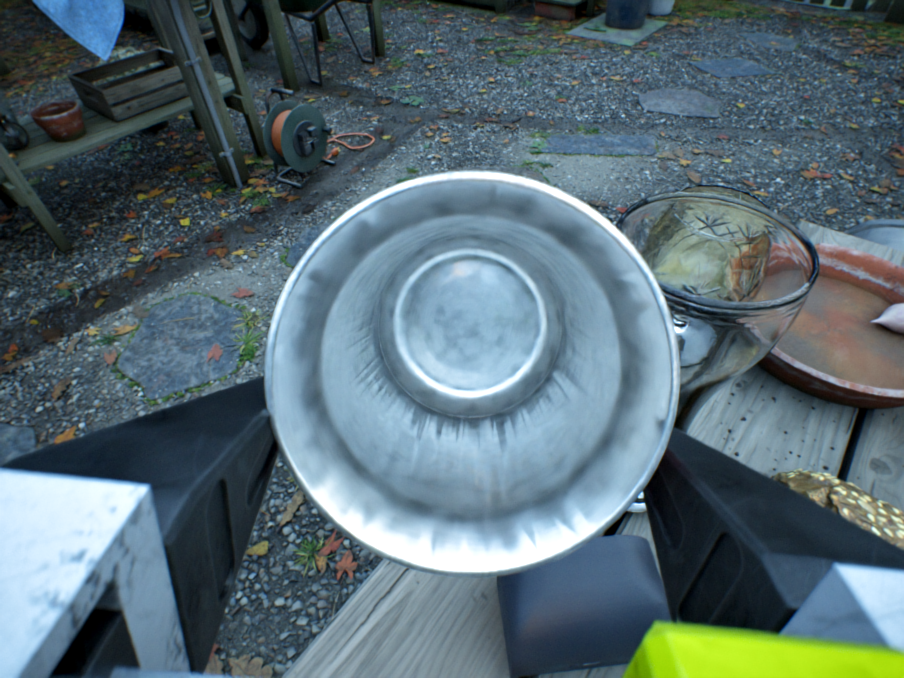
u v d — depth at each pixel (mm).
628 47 3297
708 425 360
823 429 355
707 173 2185
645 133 2462
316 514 1187
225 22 2024
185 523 66
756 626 72
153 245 1951
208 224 2034
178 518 65
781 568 70
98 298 1737
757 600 72
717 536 83
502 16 3865
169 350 1552
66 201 2187
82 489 54
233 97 2219
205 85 1930
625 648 245
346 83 3012
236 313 1658
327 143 2474
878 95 2682
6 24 4135
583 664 255
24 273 1844
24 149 1867
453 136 2503
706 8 3848
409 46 3455
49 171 2385
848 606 58
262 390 105
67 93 3056
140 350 1557
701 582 87
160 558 60
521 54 3256
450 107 2745
